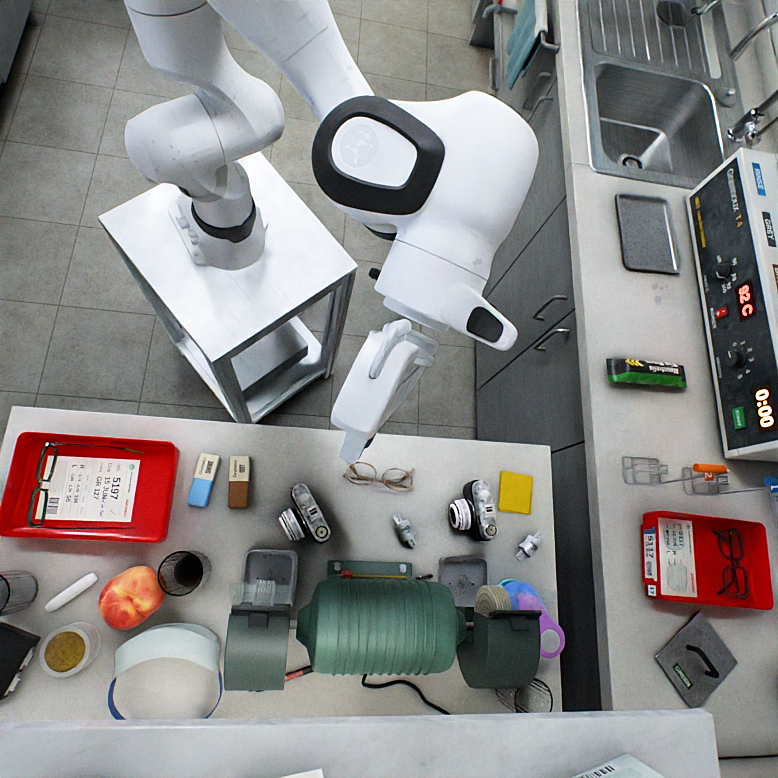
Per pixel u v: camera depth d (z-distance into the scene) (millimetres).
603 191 1282
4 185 1933
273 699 843
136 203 1133
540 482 1035
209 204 930
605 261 1221
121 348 1843
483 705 899
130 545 869
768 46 1505
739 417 1077
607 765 509
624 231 1254
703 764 533
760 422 1031
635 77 1457
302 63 508
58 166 1994
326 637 680
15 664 773
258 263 1146
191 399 1837
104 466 889
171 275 1102
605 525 1034
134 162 790
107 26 2217
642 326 1188
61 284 1867
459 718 510
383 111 400
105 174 2021
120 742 448
